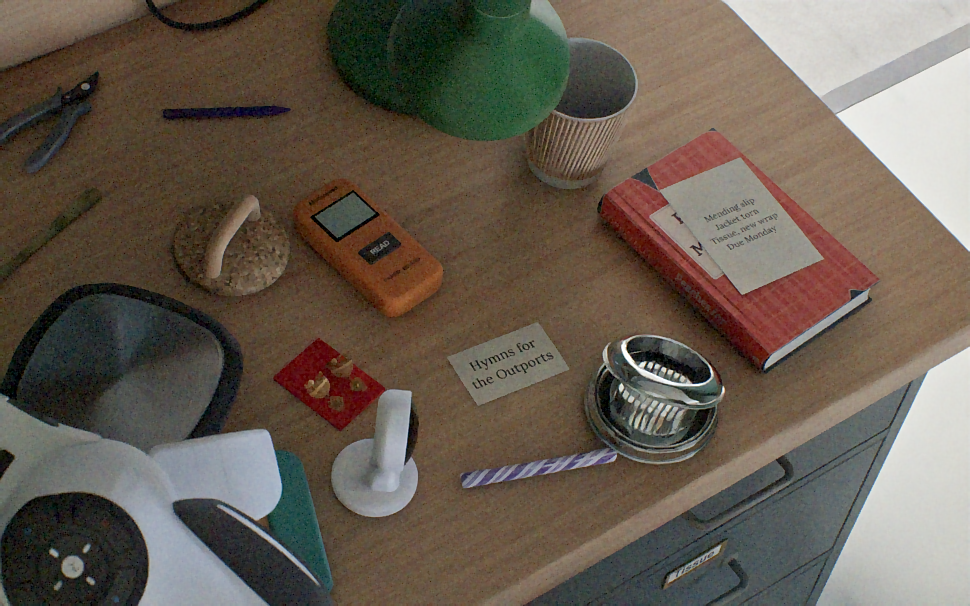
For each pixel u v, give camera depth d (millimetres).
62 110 1926
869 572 2796
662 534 1942
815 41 3360
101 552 987
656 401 1737
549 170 1929
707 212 1908
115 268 1842
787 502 2094
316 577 1095
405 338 1831
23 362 1708
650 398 1737
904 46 3375
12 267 1825
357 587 1684
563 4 2088
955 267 1945
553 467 1758
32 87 1952
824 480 2114
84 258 1844
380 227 1869
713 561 2091
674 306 1883
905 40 3383
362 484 1725
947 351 1915
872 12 3413
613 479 1770
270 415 1770
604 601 1982
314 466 1746
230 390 1715
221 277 1831
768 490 1922
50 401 1684
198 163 1920
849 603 2765
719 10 2106
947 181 3216
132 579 987
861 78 3321
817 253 1894
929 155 3244
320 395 1770
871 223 1965
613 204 1905
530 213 1928
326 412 1774
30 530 990
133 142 1926
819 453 2043
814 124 2030
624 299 1882
